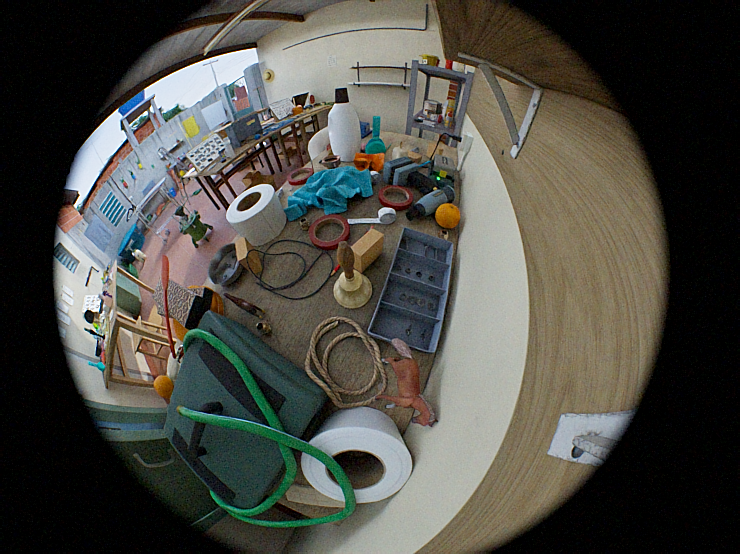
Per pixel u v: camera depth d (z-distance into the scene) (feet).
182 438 0.303
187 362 0.578
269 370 0.618
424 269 1.247
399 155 1.712
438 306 1.108
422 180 1.557
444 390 0.648
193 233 4.713
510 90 0.356
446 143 4.562
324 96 6.292
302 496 0.429
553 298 0.227
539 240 0.317
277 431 0.423
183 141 7.269
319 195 1.422
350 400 0.856
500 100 0.303
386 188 1.635
